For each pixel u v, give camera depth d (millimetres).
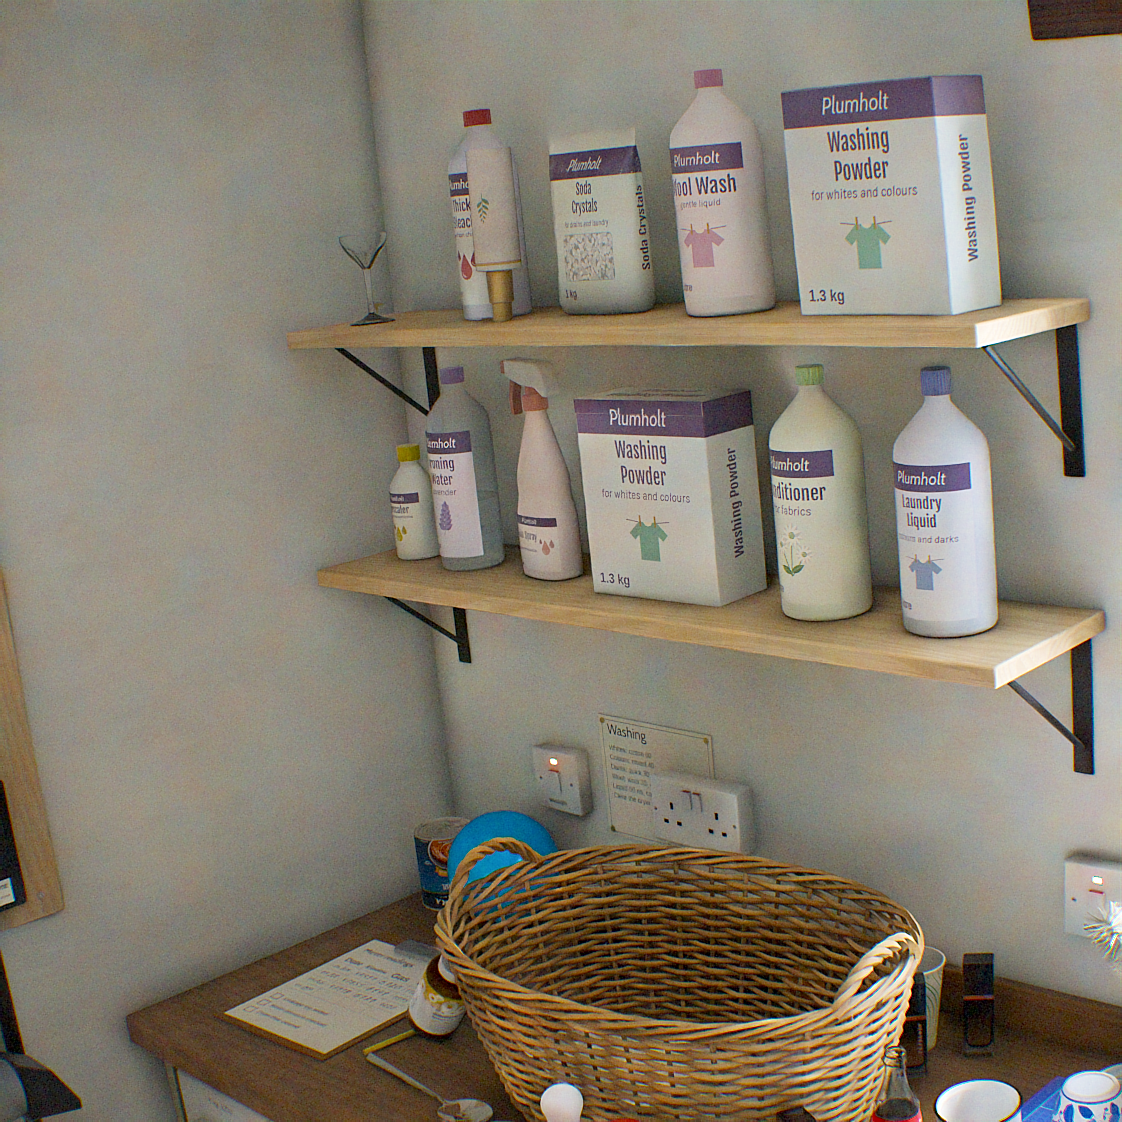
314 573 2477
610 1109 1908
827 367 2005
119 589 2259
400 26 2396
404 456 2407
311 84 2401
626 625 2010
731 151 1852
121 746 2277
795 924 2004
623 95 2133
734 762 2247
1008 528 1874
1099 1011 1889
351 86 2449
